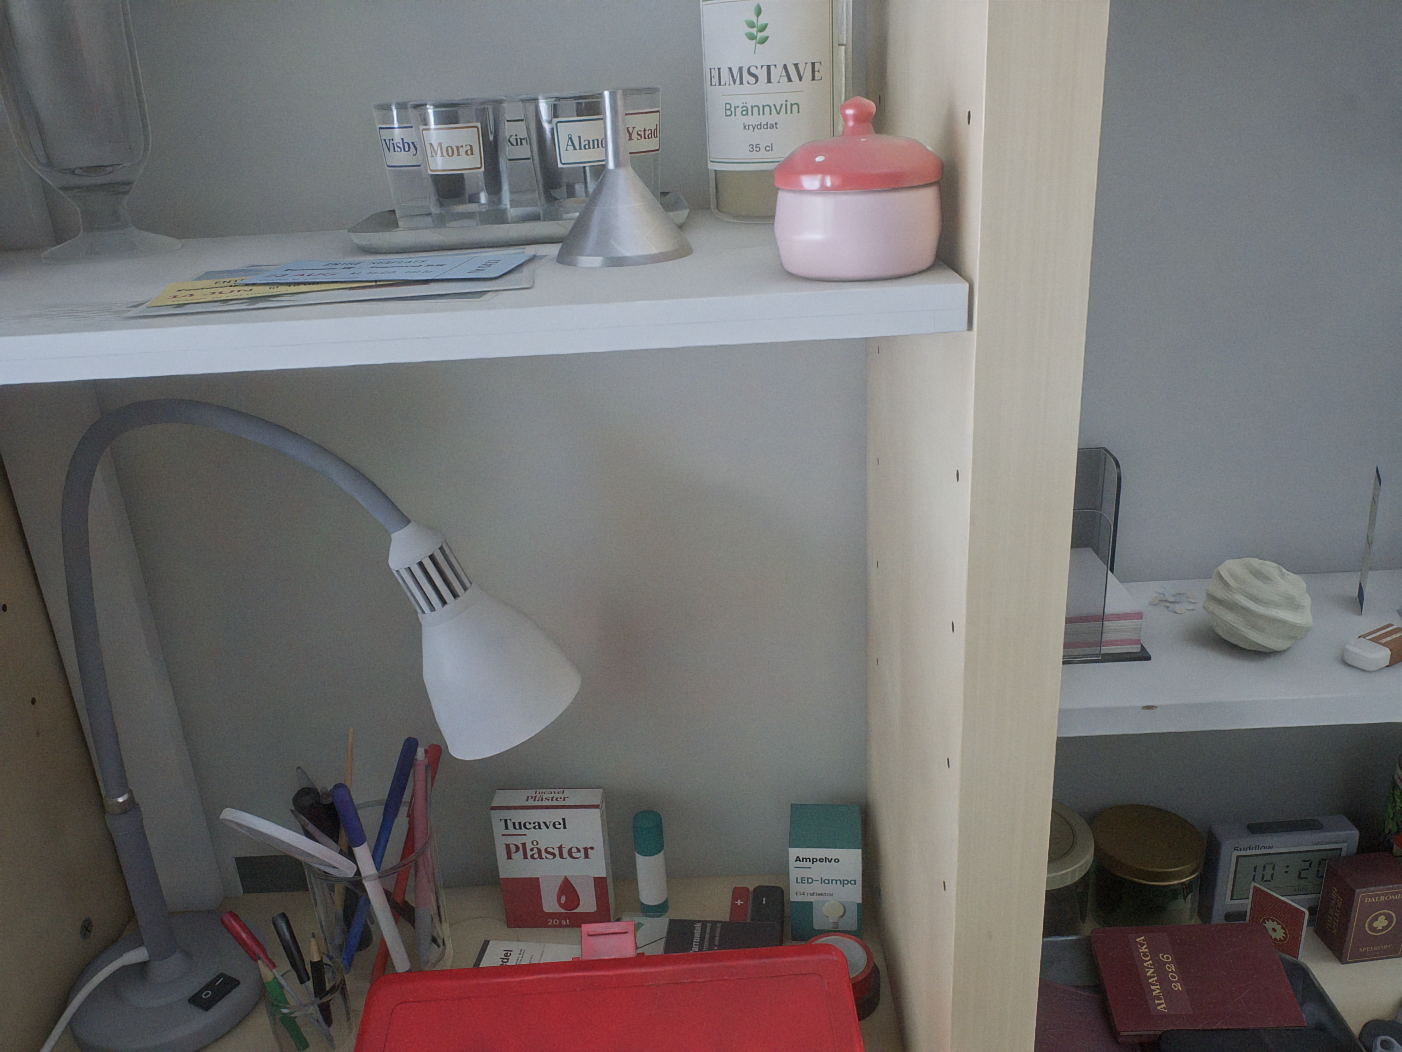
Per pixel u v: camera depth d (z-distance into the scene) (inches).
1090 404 26.60
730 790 31.47
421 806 28.30
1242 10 23.48
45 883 28.30
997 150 14.75
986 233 15.14
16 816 27.30
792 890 29.39
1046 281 15.37
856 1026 24.82
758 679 30.17
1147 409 26.64
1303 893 28.93
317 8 24.18
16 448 27.12
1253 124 24.30
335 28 24.33
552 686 25.18
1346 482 27.30
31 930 27.65
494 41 24.41
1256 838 28.29
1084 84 14.45
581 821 29.60
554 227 21.02
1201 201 24.89
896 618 24.20
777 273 16.99
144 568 29.04
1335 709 23.11
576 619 29.53
